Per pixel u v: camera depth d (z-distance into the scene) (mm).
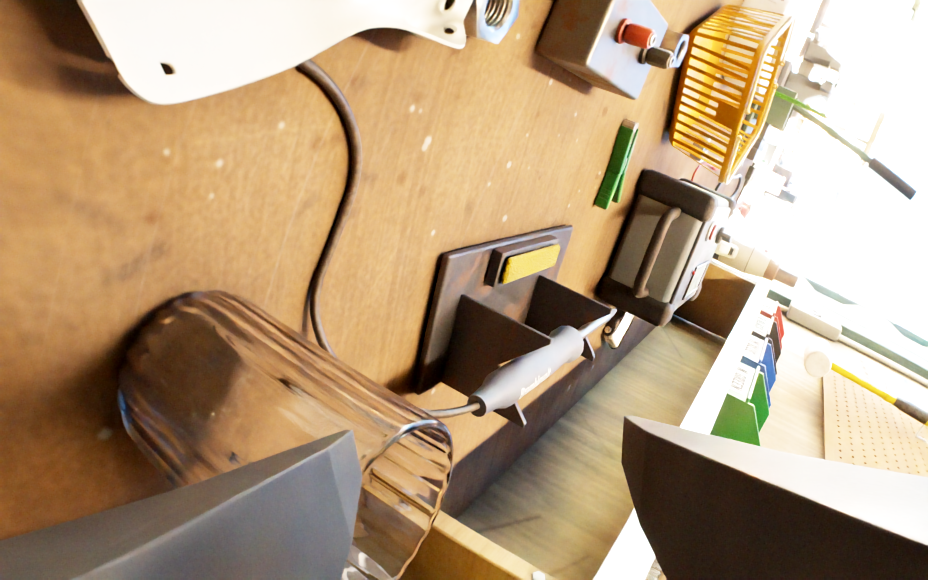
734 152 530
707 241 614
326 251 199
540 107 310
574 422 732
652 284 589
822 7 9002
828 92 1171
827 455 878
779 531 56
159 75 91
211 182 133
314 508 69
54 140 92
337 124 174
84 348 113
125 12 85
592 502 605
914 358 1717
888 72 4452
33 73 87
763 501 59
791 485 56
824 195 5589
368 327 255
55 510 121
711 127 528
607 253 585
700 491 72
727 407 618
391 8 152
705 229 579
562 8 259
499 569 298
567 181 402
